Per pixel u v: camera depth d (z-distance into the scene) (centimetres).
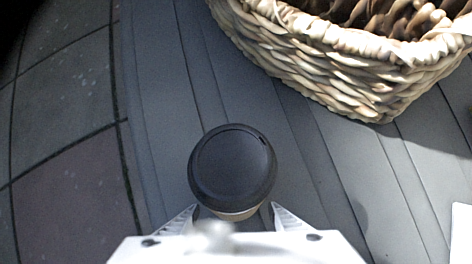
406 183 38.3
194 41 34.3
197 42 34.4
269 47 30.5
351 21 30.1
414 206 38.1
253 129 23.3
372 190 36.8
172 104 32.5
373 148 37.6
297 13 24.7
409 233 37.2
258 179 23.2
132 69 31.9
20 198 69.2
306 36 26.1
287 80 34.9
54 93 75.7
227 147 23.0
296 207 34.5
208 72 34.3
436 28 24.8
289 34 27.0
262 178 23.1
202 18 34.7
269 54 31.9
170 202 31.2
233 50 35.1
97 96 80.4
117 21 84.8
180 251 5.9
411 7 25.4
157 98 32.1
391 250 36.3
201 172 22.4
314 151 36.1
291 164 35.0
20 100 70.9
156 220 31.0
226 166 22.8
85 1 80.9
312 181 35.6
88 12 81.1
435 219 38.6
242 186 22.9
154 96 32.0
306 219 34.5
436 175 39.2
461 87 42.6
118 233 78.4
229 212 23.5
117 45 83.9
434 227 38.4
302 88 35.2
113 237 77.9
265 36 28.5
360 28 31.0
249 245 6.4
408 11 25.8
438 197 38.8
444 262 38.1
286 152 35.0
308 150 36.0
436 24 24.8
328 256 13.0
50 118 74.8
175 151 32.0
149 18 32.8
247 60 35.4
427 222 38.3
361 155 37.1
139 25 32.4
